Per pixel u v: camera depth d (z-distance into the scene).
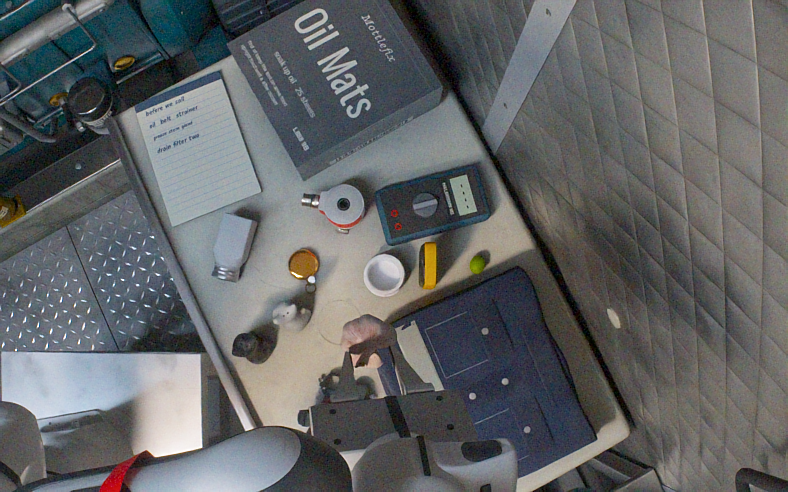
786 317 0.528
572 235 0.980
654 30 0.525
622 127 0.667
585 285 1.031
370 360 0.767
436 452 0.542
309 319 1.113
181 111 1.147
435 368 1.038
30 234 1.923
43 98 1.588
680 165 0.592
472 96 1.122
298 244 1.127
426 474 0.514
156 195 1.138
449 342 1.042
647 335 0.872
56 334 1.964
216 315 1.114
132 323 1.968
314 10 1.081
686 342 0.758
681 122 0.556
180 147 1.140
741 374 0.655
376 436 0.603
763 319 0.567
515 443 1.024
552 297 1.115
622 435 1.089
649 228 0.719
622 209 0.765
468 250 1.125
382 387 1.100
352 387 0.684
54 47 1.413
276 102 1.063
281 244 1.127
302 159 1.052
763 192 0.486
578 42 0.666
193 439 1.241
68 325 1.968
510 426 1.025
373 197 1.136
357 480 0.541
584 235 0.930
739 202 0.525
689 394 0.818
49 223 1.926
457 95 1.208
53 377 1.255
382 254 1.125
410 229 1.094
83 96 1.430
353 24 1.078
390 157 1.144
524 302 1.048
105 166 1.813
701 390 0.775
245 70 1.070
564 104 0.779
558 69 0.746
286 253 1.126
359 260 1.124
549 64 0.763
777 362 0.573
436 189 1.101
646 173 0.665
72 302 1.976
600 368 1.105
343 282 1.120
